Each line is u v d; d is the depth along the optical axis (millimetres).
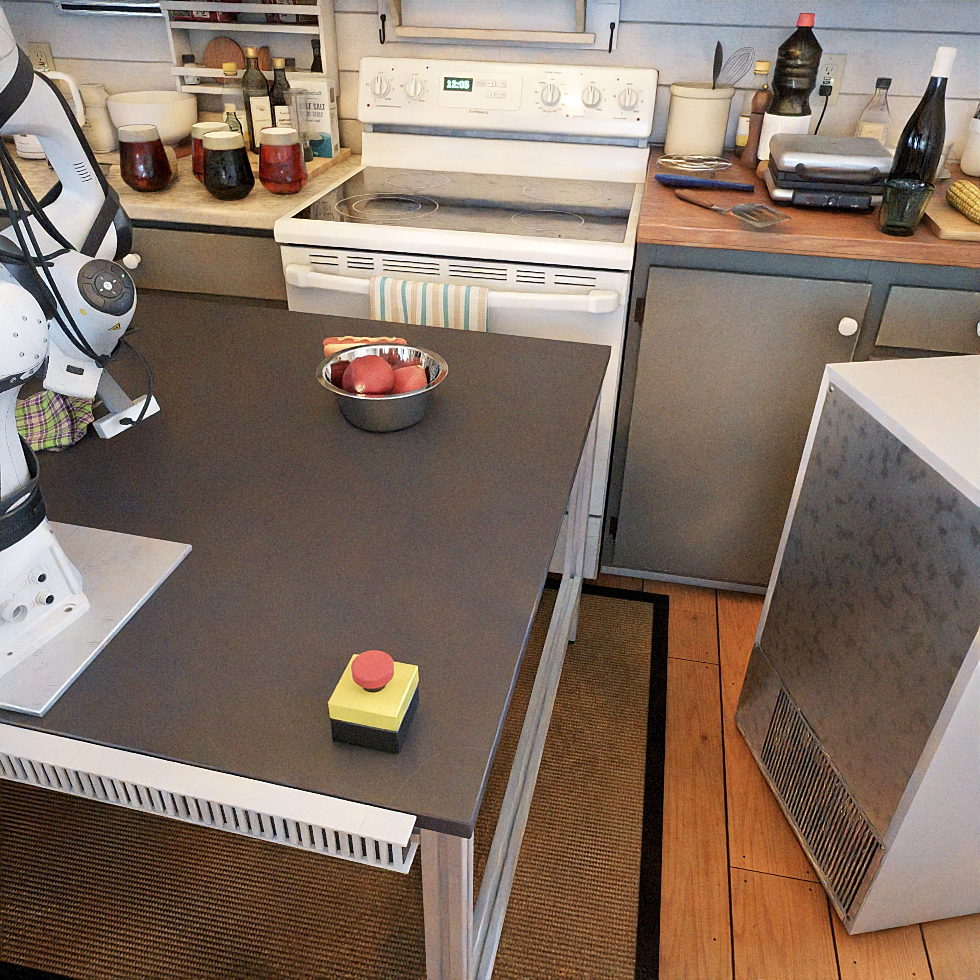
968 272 1605
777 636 1581
